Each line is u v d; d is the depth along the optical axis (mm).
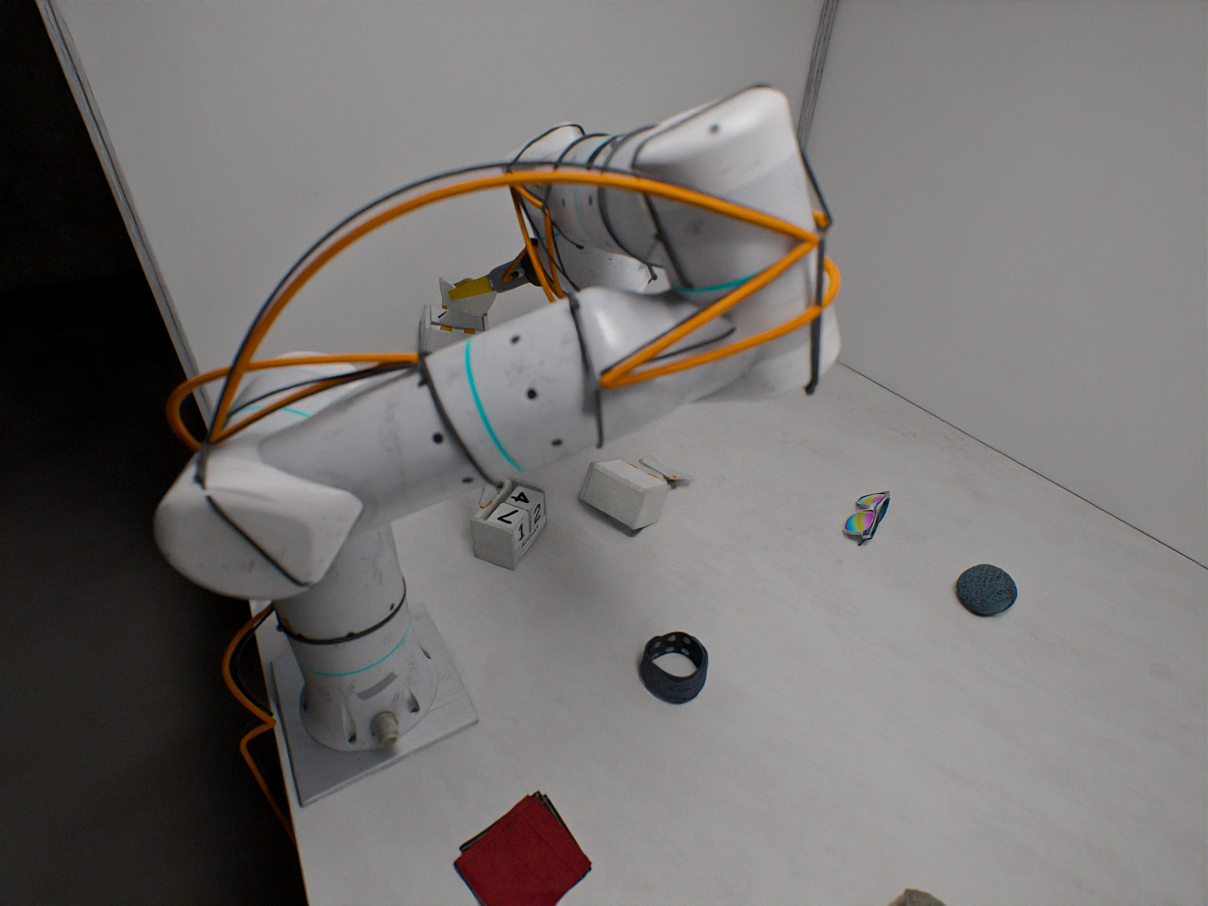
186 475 435
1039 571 975
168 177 877
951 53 1103
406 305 1152
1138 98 907
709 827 663
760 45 1240
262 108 890
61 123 3111
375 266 1086
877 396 1381
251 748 1437
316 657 630
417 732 724
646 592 915
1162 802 700
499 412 406
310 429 438
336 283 1068
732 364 415
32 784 1359
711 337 406
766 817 673
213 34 822
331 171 975
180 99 839
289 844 1283
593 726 748
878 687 803
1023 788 707
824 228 405
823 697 789
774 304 392
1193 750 750
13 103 2986
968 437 1265
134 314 3181
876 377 1424
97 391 2603
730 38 1199
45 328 3029
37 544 1914
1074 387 1083
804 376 421
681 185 354
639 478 1003
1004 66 1039
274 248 992
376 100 955
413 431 417
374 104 957
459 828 654
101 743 1435
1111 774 723
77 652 1621
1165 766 733
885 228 1303
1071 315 1057
